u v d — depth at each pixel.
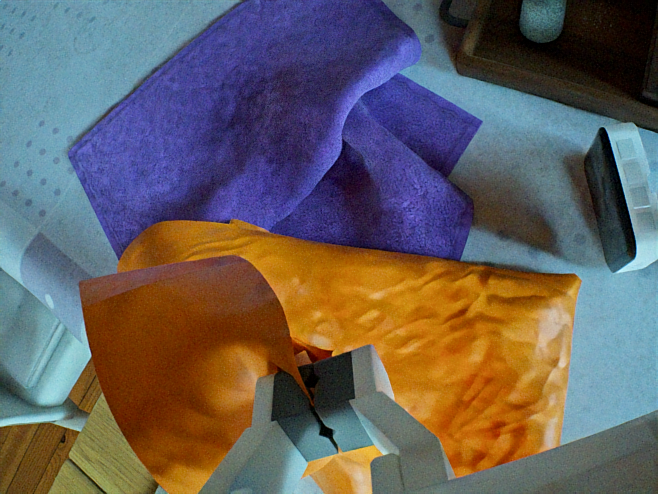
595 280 0.354
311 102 0.402
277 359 0.127
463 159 0.402
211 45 0.490
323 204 0.418
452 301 0.341
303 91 0.413
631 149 0.304
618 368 0.335
